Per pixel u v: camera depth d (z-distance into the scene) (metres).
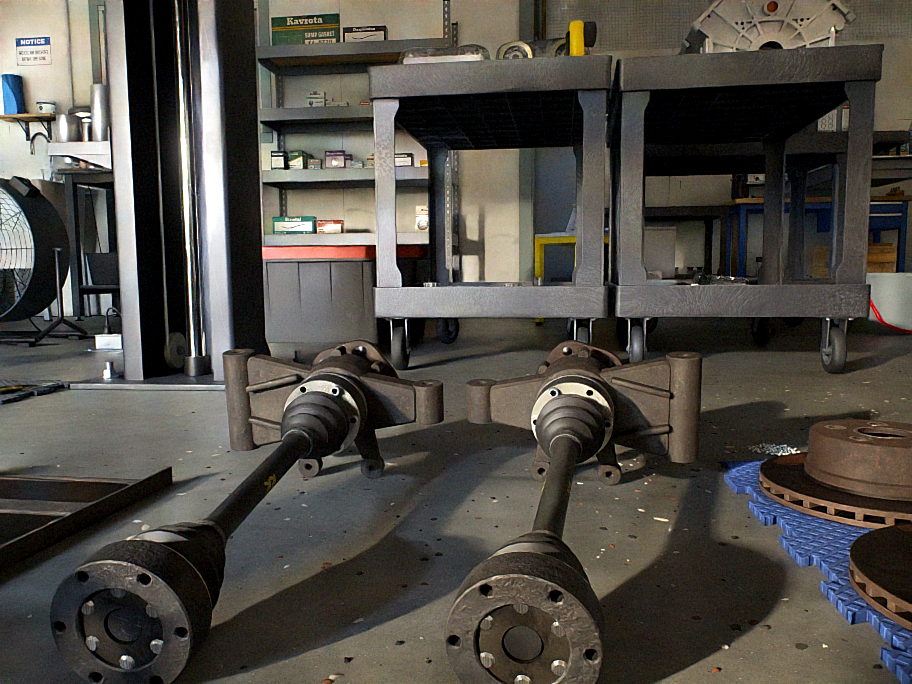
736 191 6.834
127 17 1.925
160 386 1.835
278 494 0.965
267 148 4.913
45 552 0.770
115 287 4.586
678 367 0.926
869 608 0.605
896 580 0.606
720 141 2.801
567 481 0.708
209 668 0.541
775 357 2.416
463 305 2.056
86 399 1.714
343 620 0.614
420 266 3.059
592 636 0.454
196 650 0.506
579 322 2.833
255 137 2.015
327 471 1.075
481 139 2.723
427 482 1.014
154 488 0.976
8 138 5.114
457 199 4.793
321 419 0.885
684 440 0.942
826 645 0.565
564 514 0.646
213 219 1.848
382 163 2.060
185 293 1.970
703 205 7.213
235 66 1.882
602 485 0.993
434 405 0.990
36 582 0.695
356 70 4.763
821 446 0.885
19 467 1.112
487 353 2.606
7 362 2.458
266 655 0.559
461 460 1.131
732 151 3.112
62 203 4.721
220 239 1.851
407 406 0.994
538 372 1.075
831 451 0.870
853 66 1.880
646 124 2.498
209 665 0.545
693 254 7.272
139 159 1.985
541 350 2.690
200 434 1.330
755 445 1.211
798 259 3.713
